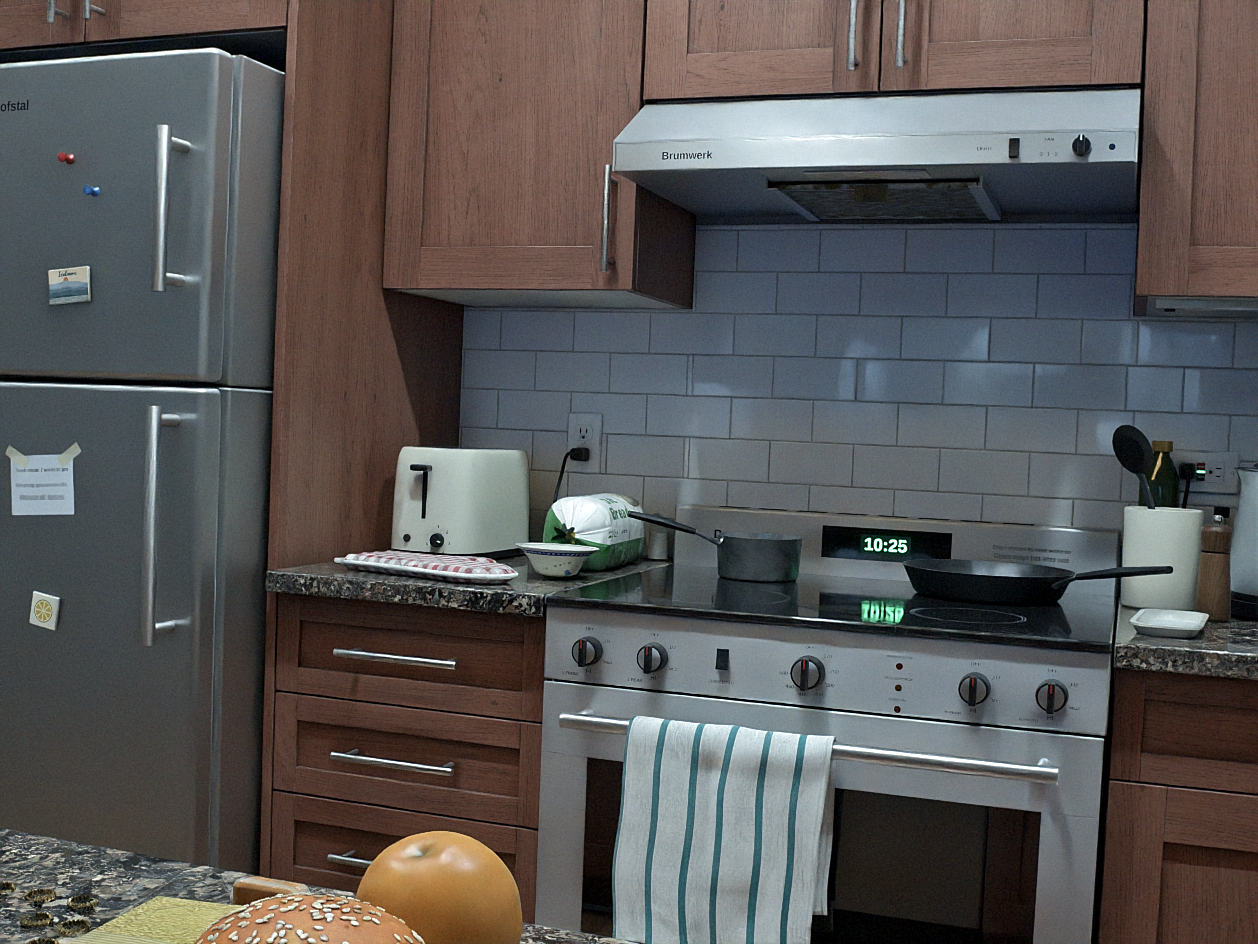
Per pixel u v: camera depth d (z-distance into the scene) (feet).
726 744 5.985
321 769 7.072
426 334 8.478
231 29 7.150
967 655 5.874
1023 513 7.799
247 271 6.910
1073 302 7.688
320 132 7.273
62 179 6.884
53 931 2.079
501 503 8.012
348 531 7.746
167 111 6.668
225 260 6.746
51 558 6.947
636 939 6.139
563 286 7.569
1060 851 5.748
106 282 6.803
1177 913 5.729
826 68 7.071
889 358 8.032
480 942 1.832
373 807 6.951
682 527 7.508
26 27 7.596
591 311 8.634
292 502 7.212
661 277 7.872
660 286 7.863
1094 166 6.353
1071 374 7.699
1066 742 5.733
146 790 6.780
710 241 8.373
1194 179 6.524
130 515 6.779
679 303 8.200
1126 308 7.596
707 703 6.244
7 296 7.012
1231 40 6.456
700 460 8.419
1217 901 5.677
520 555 8.368
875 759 5.799
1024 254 7.771
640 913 6.143
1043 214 7.761
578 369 8.669
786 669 6.135
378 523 8.051
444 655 6.832
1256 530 6.598
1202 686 5.661
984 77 6.812
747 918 5.980
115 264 6.783
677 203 7.962
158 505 6.537
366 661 6.977
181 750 6.705
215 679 6.881
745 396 8.319
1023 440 7.792
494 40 7.707
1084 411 7.680
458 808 6.794
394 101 7.890
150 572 6.517
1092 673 5.707
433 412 8.614
